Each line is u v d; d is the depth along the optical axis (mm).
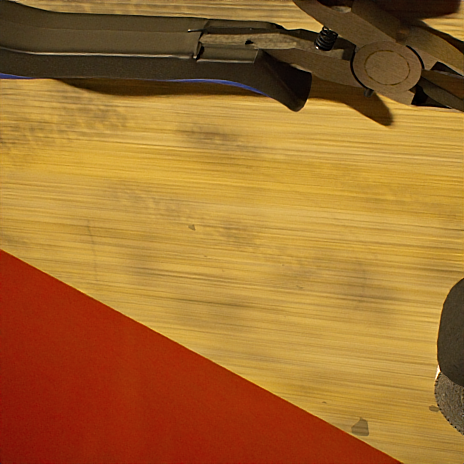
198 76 259
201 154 294
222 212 307
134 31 263
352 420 357
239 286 326
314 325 330
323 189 292
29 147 309
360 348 332
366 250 303
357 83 254
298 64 254
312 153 285
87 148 303
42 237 333
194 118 286
